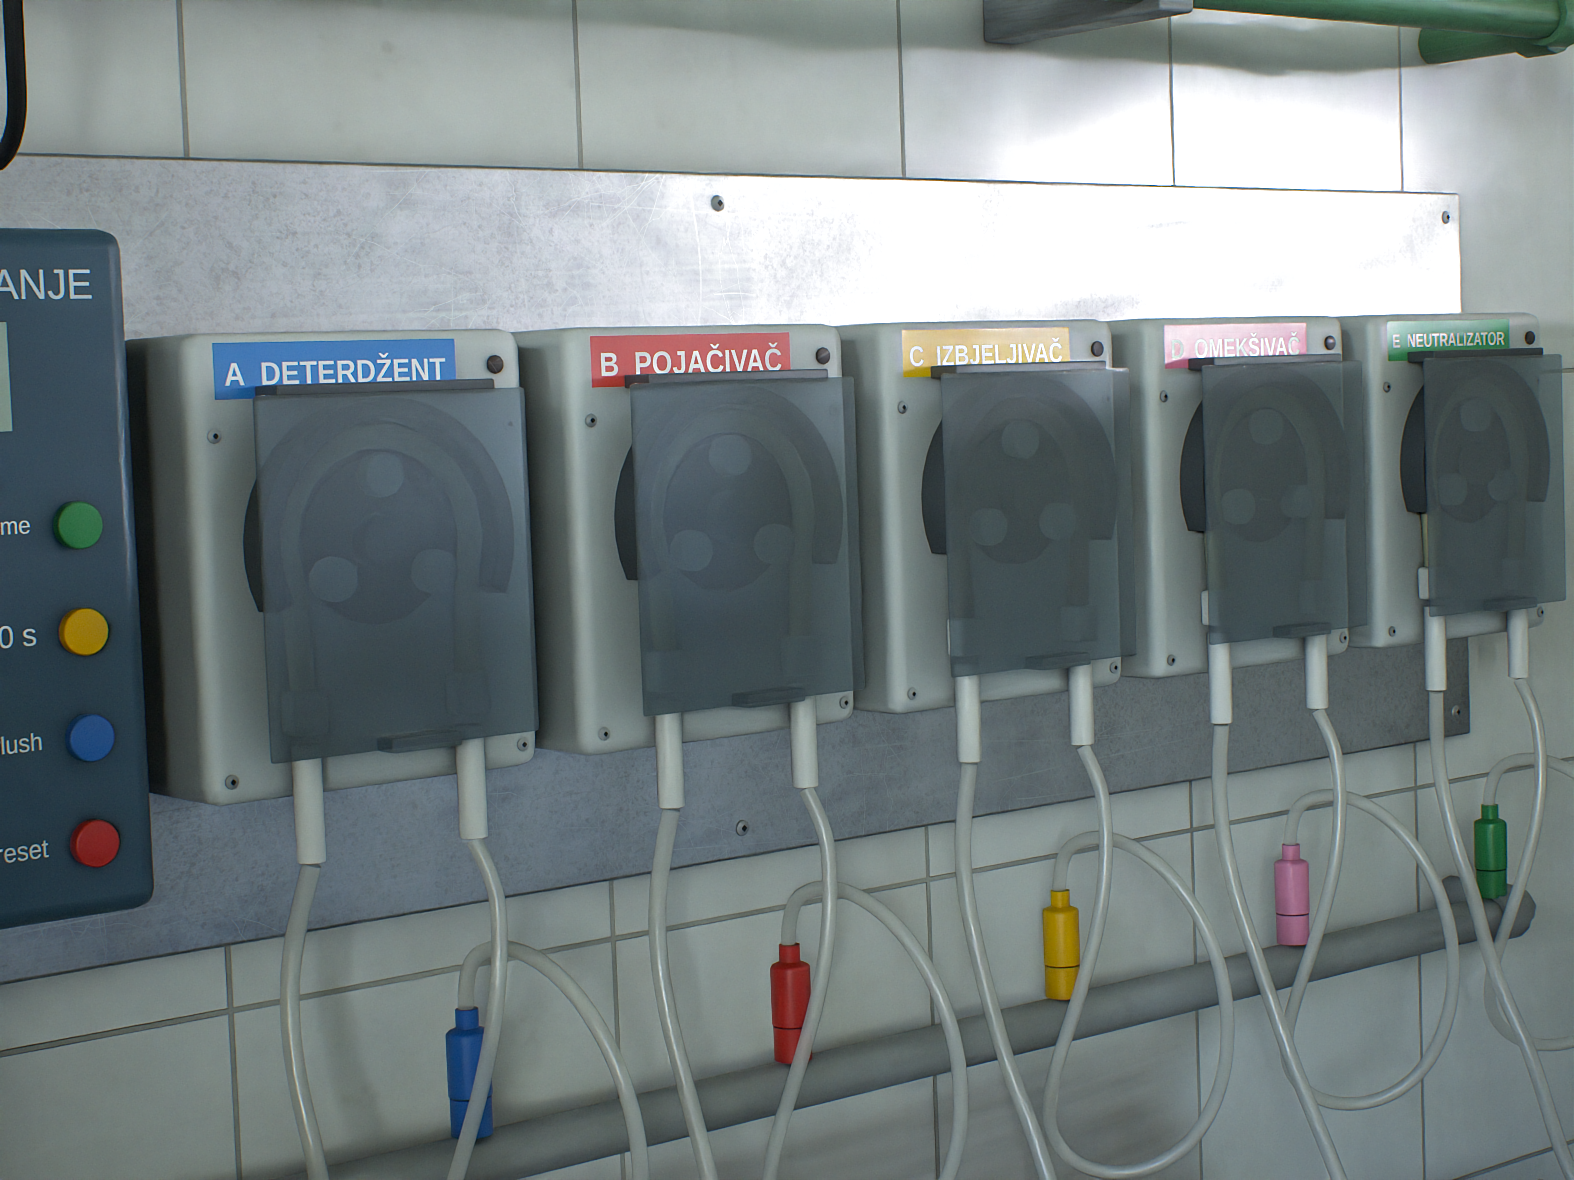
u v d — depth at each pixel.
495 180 1.225
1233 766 1.546
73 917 1.036
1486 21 1.498
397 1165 1.142
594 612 1.177
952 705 1.315
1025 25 1.400
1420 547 1.530
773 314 1.327
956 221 1.401
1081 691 1.350
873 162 1.381
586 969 1.283
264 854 1.162
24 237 1.011
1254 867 1.578
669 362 1.197
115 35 1.121
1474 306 1.692
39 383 1.015
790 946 1.278
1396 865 1.659
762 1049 1.351
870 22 1.377
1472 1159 1.715
